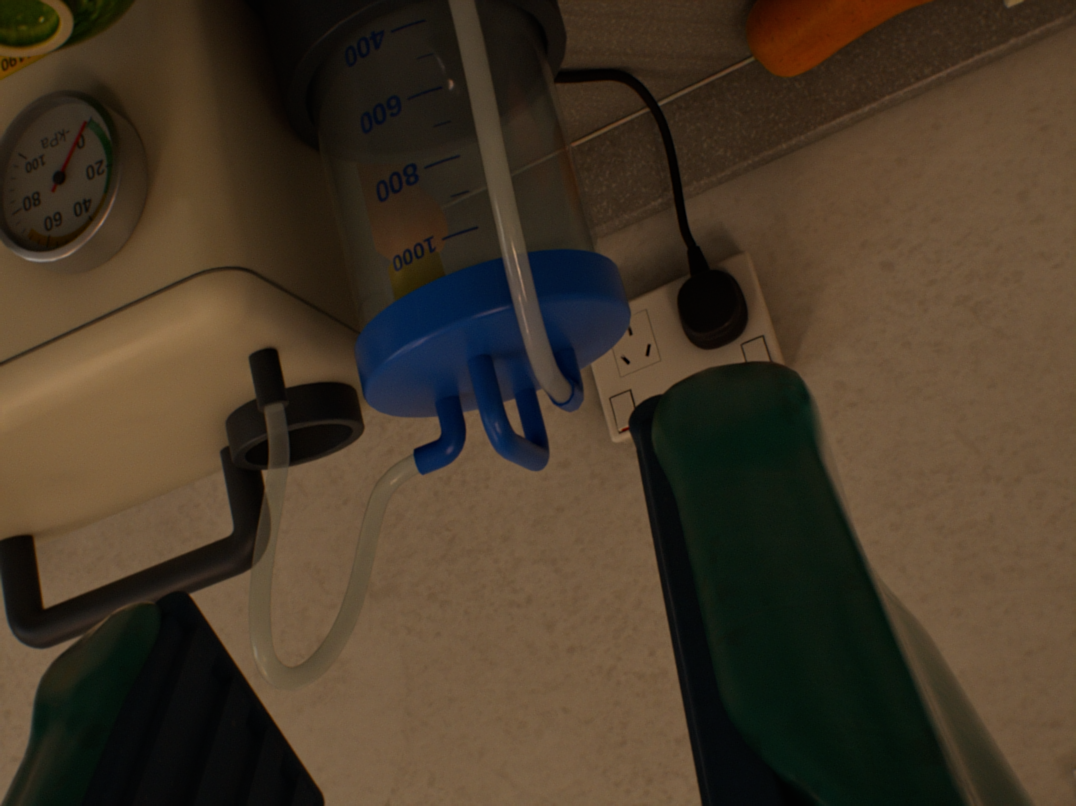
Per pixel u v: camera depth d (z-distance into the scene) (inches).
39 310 16.63
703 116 28.47
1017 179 26.36
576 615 28.45
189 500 32.89
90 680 3.29
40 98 16.39
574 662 28.29
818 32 24.38
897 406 26.54
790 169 28.24
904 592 25.90
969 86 27.04
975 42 26.45
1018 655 24.91
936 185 26.97
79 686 3.29
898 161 27.36
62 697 3.30
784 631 2.32
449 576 29.77
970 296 26.34
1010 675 24.91
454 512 29.99
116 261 16.37
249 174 17.35
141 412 18.13
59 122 16.47
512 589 29.13
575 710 28.11
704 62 27.76
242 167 17.18
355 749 29.97
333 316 18.92
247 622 31.65
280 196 18.28
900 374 26.62
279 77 18.61
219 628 31.93
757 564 2.51
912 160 27.25
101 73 17.00
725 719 2.25
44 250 16.18
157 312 16.05
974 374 26.07
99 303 16.33
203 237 16.06
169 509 33.08
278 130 19.08
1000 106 26.73
